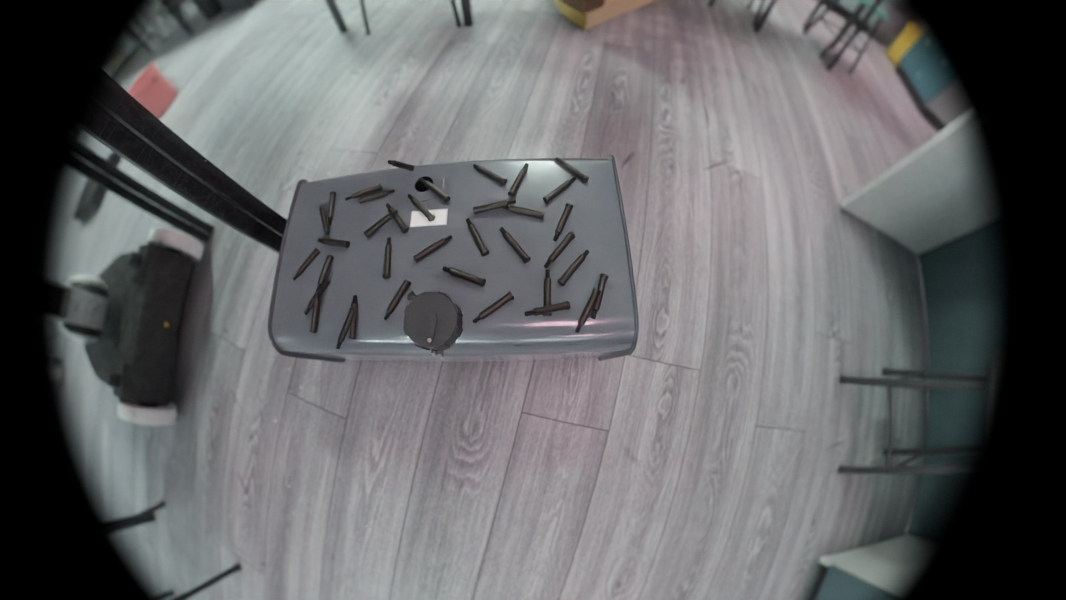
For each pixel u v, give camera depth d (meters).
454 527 0.567
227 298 0.696
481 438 0.619
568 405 0.637
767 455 0.593
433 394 0.642
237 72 1.004
